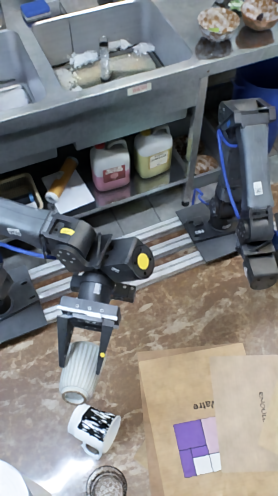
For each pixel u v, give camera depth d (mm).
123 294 909
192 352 1189
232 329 1226
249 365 1173
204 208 1386
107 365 1173
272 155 2684
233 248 1314
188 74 1744
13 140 1685
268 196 994
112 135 1920
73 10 1917
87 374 816
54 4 1938
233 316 1246
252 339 1212
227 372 1162
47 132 1720
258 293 1282
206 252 1306
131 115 1822
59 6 1931
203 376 1157
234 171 1142
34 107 1605
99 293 816
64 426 1096
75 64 1972
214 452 1066
